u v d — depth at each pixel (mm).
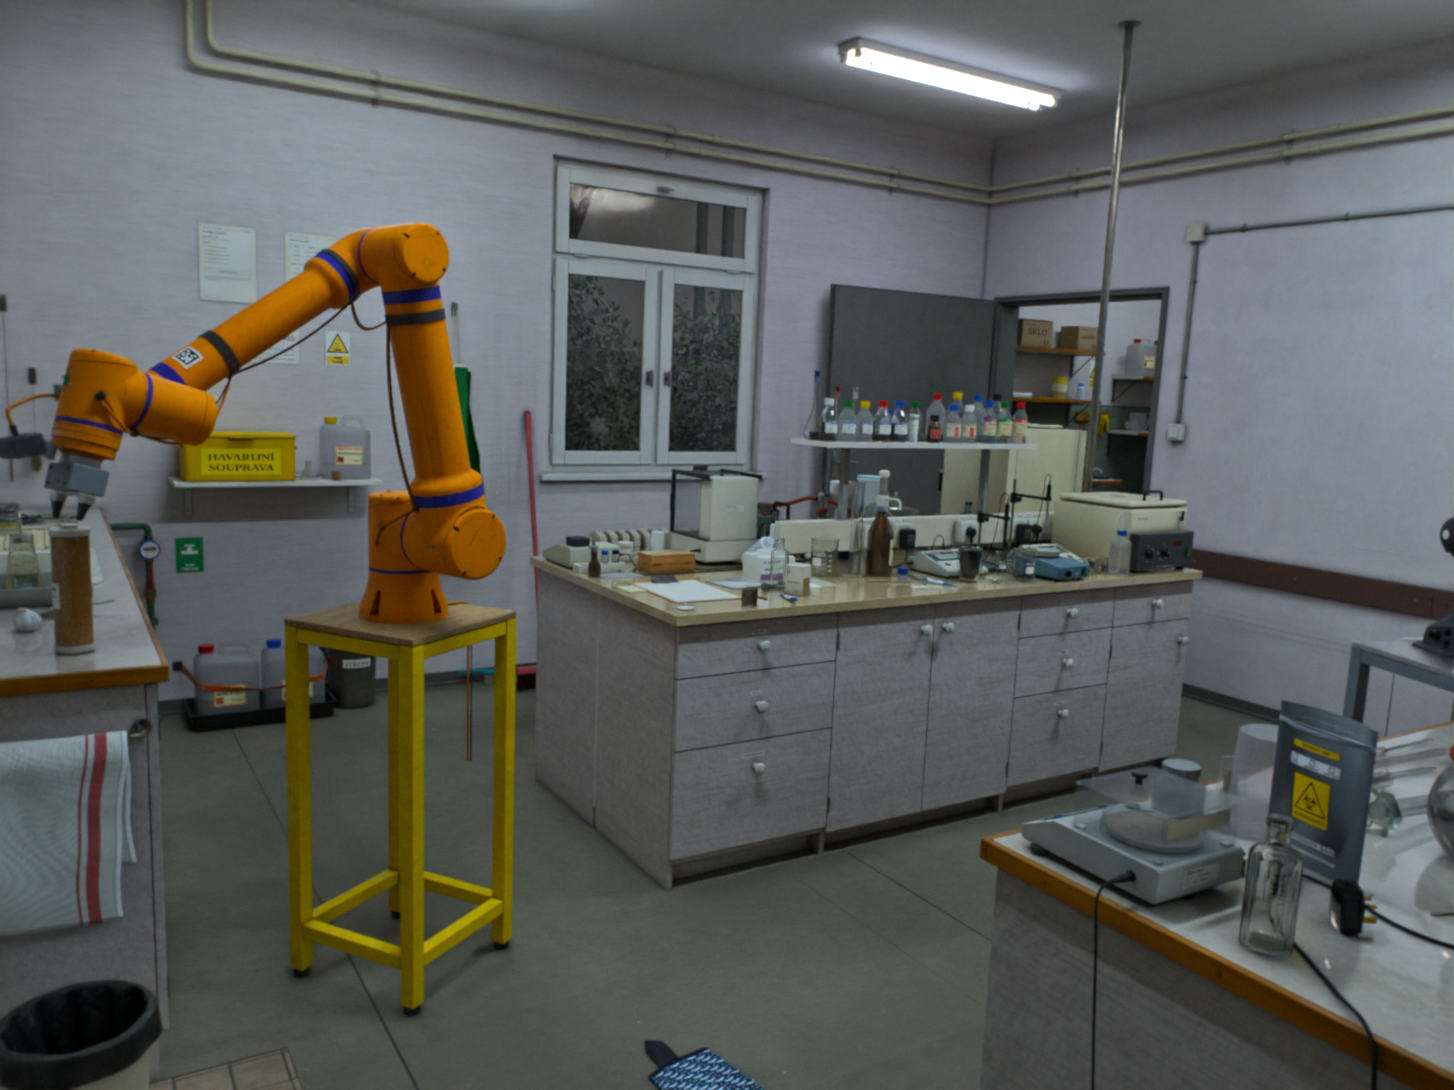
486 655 5209
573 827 3545
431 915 2930
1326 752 1456
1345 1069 1146
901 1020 2533
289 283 2187
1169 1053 1329
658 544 3979
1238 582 5208
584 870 3238
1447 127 4301
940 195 6189
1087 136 5837
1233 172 5140
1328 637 4852
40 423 4127
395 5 4443
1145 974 1354
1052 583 3760
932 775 3609
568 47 4903
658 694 3124
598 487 5389
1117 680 4046
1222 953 1262
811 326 5917
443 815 3597
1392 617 4616
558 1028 2445
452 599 5080
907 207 6142
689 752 3085
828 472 5976
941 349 6240
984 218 6455
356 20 4491
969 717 3661
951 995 2648
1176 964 1315
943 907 3101
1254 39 4410
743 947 2832
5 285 4007
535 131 4961
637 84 5185
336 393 4674
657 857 3173
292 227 4487
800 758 3302
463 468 2348
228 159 4328
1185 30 4339
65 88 4015
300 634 2468
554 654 3761
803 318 5882
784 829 3310
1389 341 4579
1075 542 4262
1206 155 5254
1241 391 5153
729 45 4779
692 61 5038
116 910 2053
